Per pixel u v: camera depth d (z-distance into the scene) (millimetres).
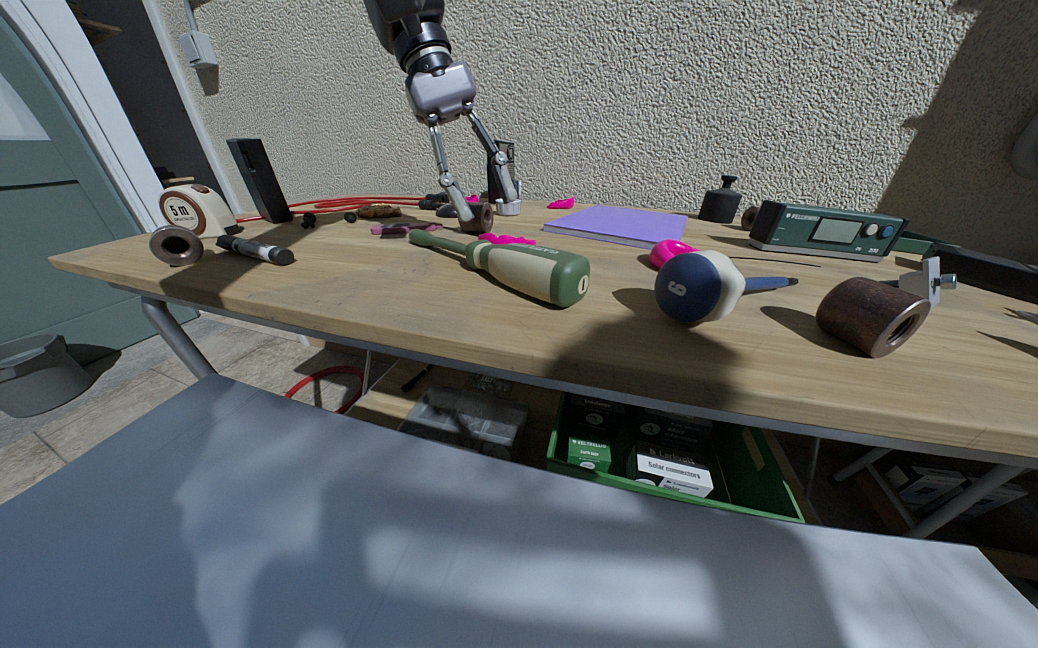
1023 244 415
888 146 421
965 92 347
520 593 110
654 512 138
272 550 117
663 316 163
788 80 421
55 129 861
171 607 93
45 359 814
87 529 111
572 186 615
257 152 336
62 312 986
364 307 166
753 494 447
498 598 108
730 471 530
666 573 115
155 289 210
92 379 990
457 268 227
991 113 348
